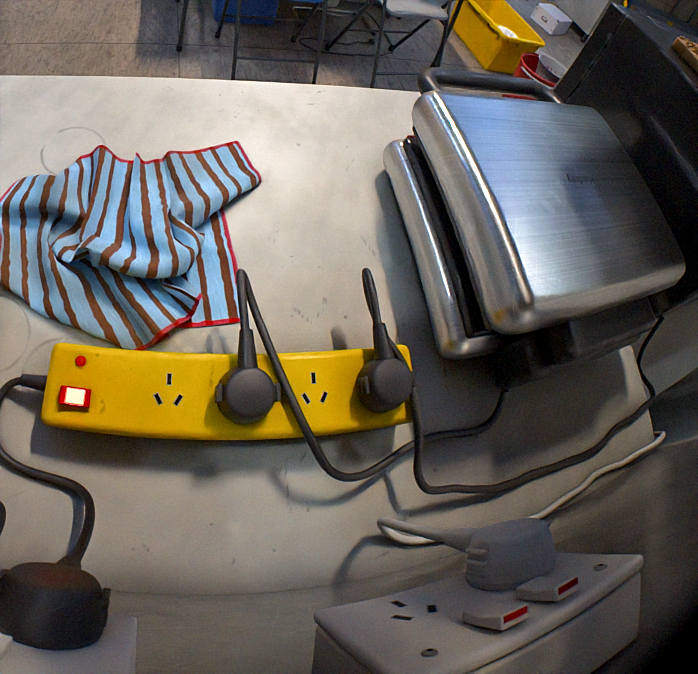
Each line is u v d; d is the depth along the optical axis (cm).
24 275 33.3
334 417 21.1
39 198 35.9
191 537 19.1
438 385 23.4
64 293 30.7
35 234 35.9
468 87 34.9
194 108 46.4
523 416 19.3
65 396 23.3
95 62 198.0
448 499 17.0
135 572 17.6
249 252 33.9
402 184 33.0
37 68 197.8
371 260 32.0
